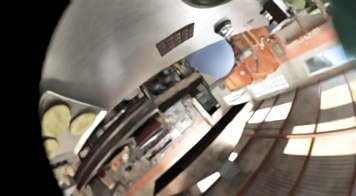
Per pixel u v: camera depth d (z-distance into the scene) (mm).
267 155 2147
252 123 4224
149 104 1203
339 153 826
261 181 1720
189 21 223
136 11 96
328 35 1531
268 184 1542
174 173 2273
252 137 3282
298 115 2503
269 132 2970
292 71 3274
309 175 1061
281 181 1401
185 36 272
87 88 111
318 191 702
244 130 4223
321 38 1782
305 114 2284
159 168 3236
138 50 184
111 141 880
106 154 777
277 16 338
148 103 1196
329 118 1492
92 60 89
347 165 541
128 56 171
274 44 3066
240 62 2523
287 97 3706
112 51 121
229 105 7985
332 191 489
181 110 4027
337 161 770
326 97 1946
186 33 260
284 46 2932
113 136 909
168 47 262
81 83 88
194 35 311
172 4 136
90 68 94
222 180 2520
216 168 2014
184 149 3804
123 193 2005
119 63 162
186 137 3926
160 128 1518
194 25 247
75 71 61
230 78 5172
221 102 8271
